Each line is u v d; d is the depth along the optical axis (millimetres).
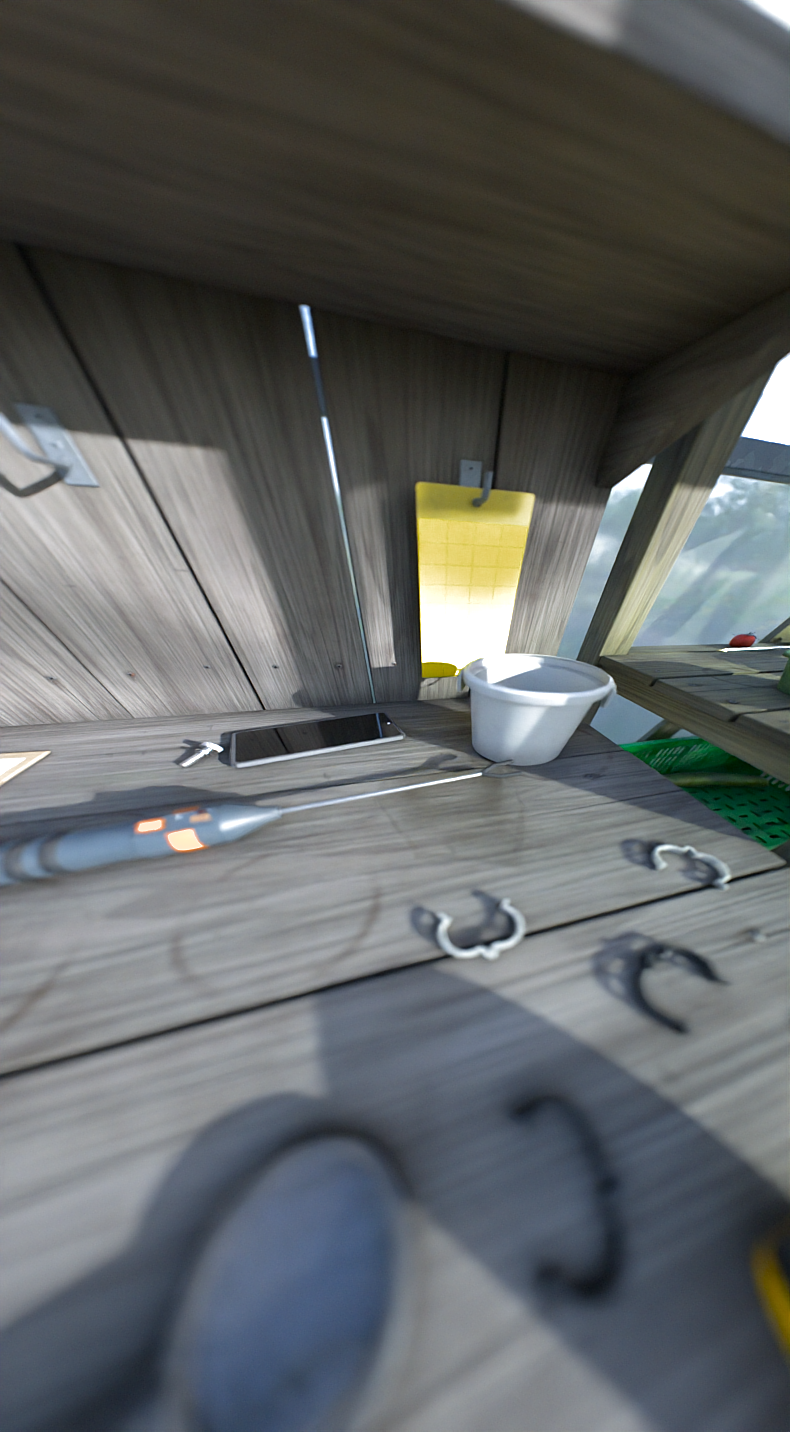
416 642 406
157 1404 78
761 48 101
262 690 404
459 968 172
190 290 194
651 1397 86
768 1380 88
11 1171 112
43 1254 99
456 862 230
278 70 104
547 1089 135
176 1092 129
